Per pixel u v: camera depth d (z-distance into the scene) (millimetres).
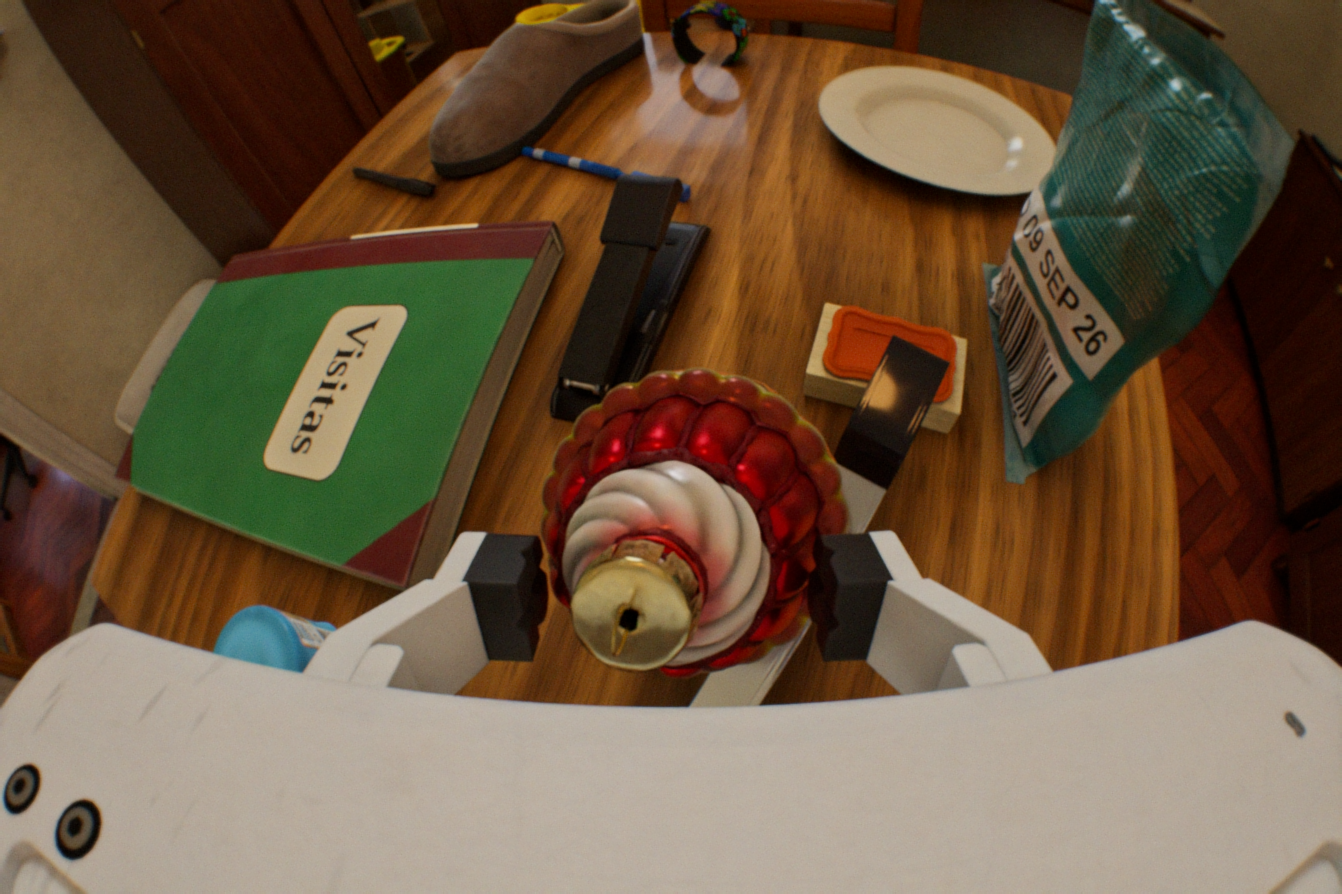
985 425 245
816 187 331
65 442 986
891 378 163
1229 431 922
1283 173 60
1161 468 220
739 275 303
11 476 1615
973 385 255
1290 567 670
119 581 277
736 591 88
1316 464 648
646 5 572
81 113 700
